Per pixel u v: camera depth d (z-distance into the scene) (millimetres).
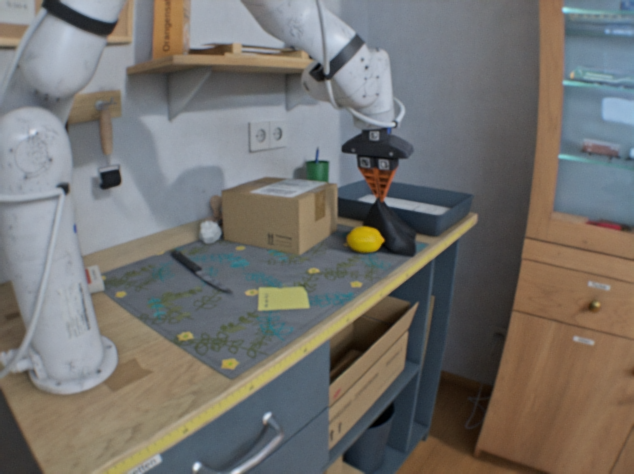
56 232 349
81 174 770
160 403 397
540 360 1037
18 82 386
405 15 1418
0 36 554
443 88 1415
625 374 885
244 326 558
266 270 741
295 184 905
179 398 408
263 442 530
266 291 660
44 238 354
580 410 982
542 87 878
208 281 681
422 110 1486
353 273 731
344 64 550
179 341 514
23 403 357
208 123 1026
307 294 653
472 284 1534
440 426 1437
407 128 1542
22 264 347
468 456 1273
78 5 324
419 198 1175
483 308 1527
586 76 893
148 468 367
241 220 852
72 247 391
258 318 579
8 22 559
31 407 354
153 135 901
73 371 398
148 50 834
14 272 352
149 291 647
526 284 1022
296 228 796
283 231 812
